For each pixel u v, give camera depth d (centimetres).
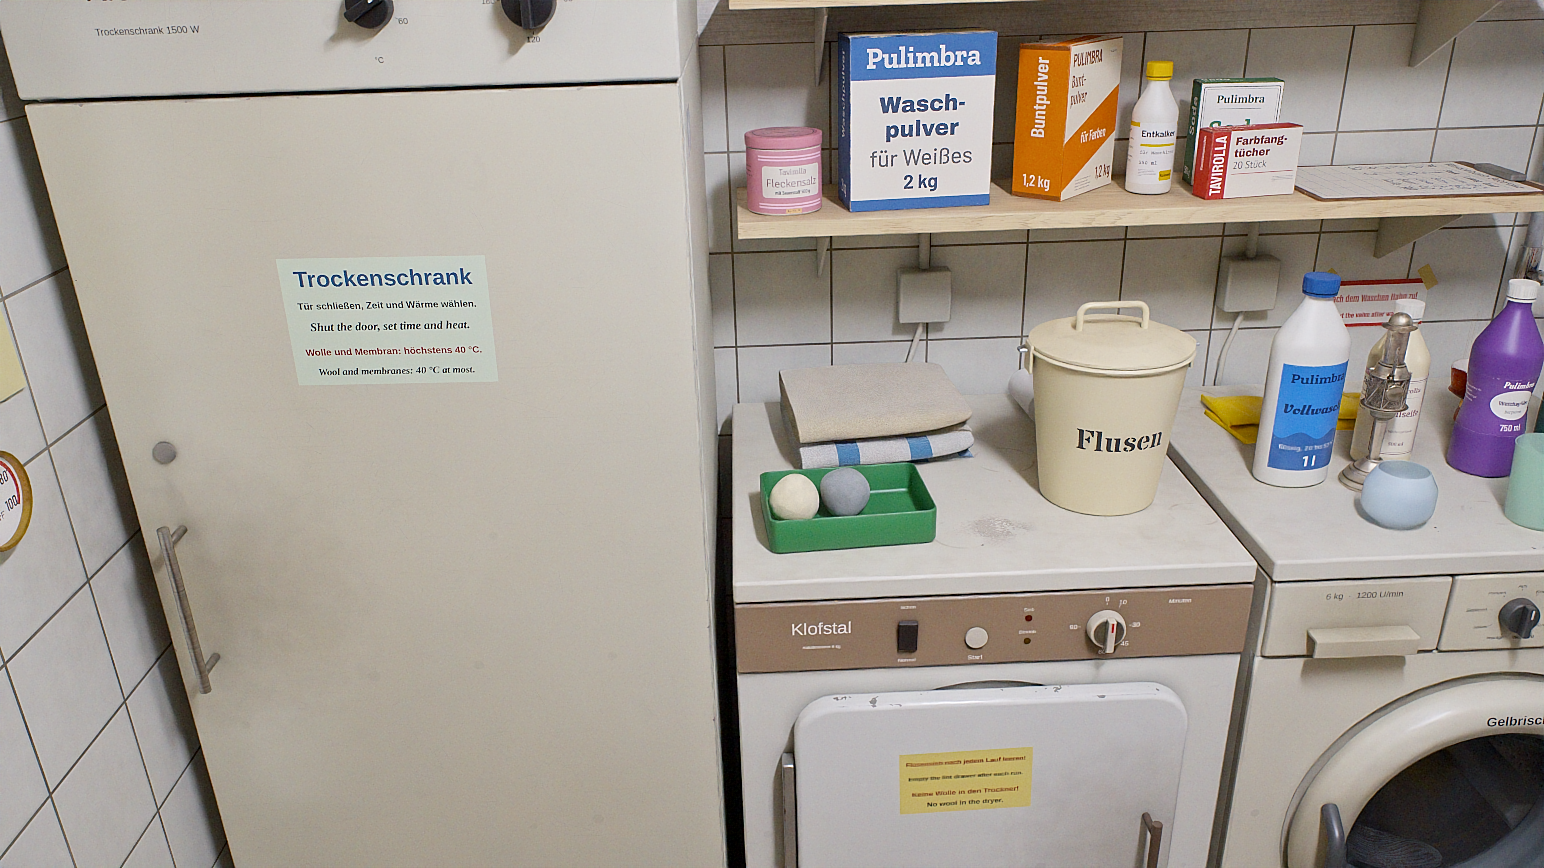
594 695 133.0
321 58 104.4
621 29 104.2
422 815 139.1
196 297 112.9
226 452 119.6
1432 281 181.0
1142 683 137.5
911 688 138.2
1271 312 182.4
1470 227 177.9
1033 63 152.1
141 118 106.1
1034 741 137.7
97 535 121.3
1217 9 164.1
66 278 117.5
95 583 120.6
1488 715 136.9
